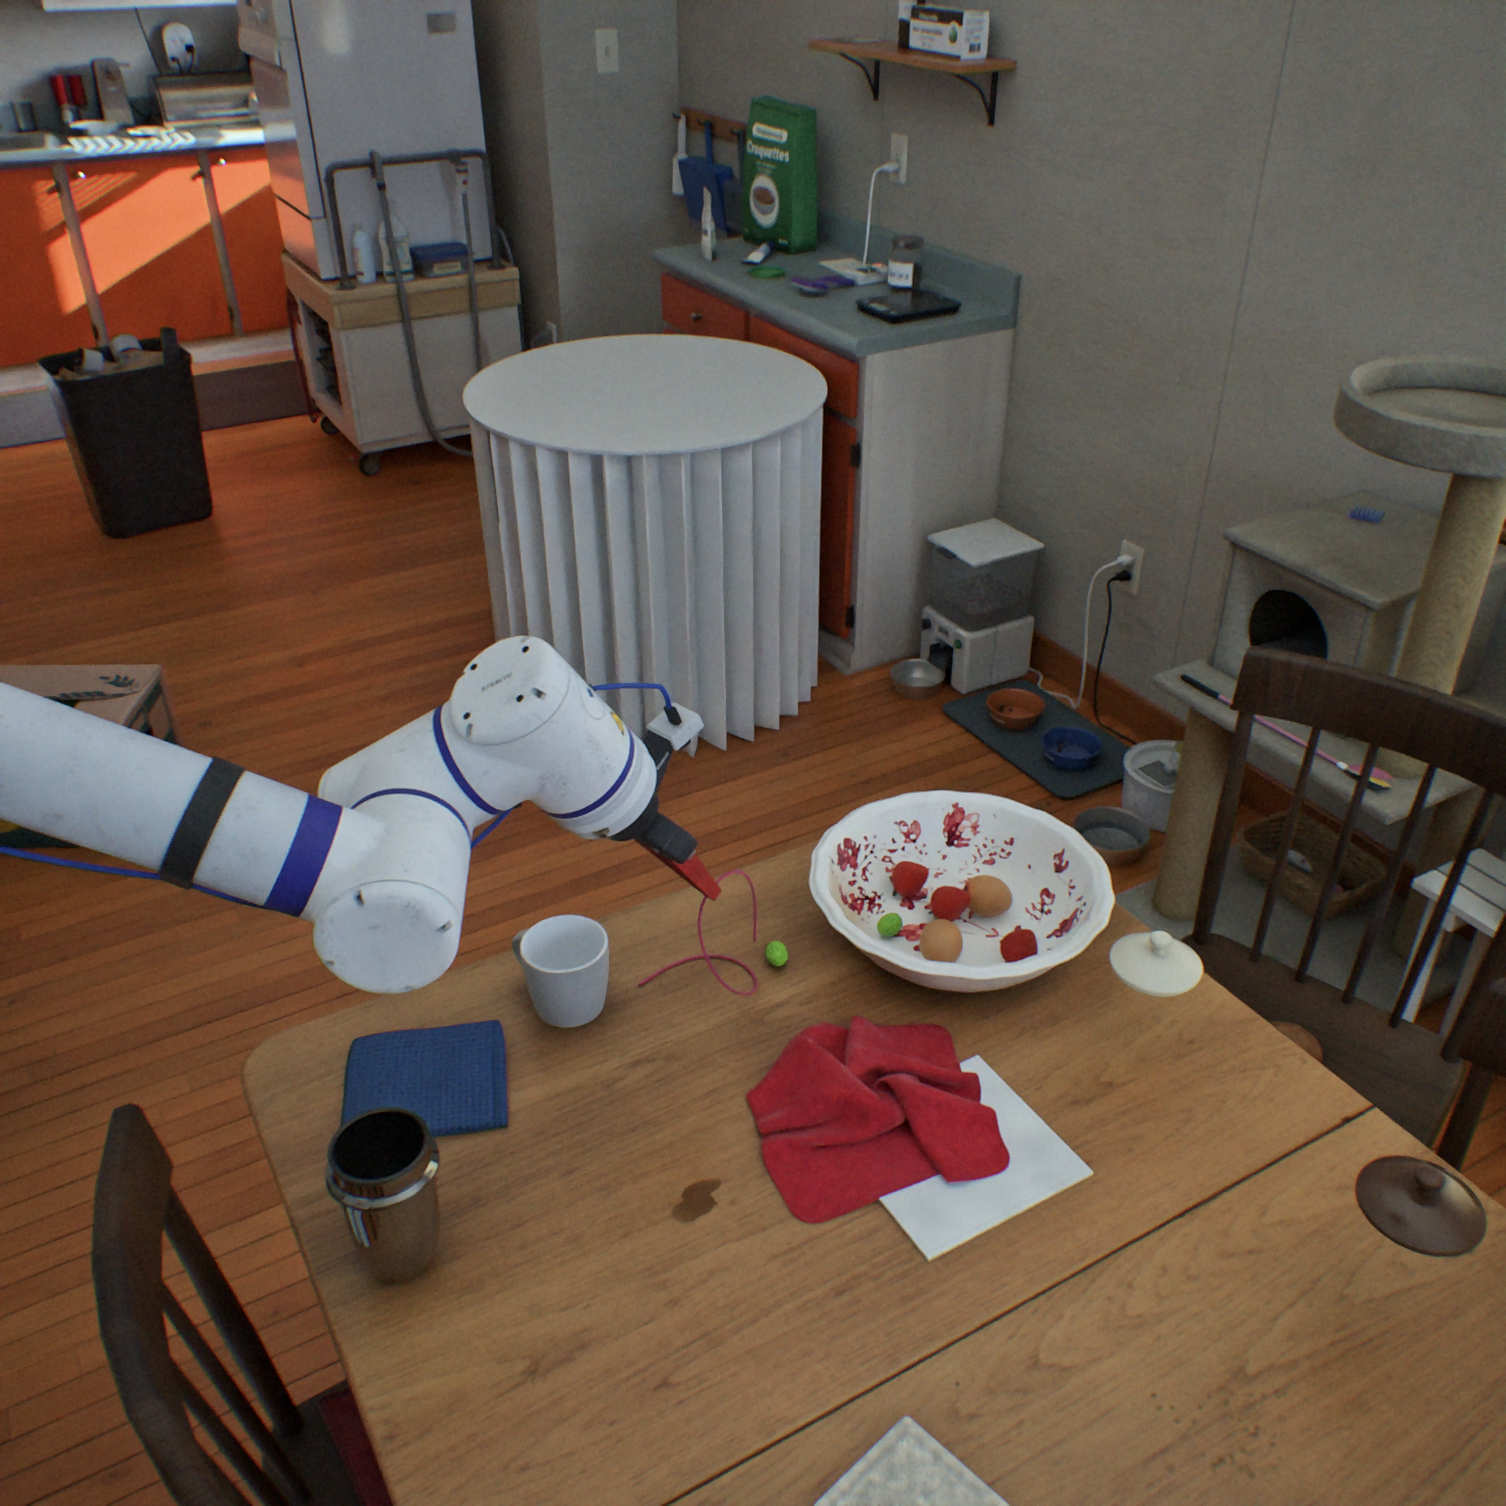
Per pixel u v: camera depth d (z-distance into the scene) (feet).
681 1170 3.999
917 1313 3.603
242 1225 6.816
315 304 14.499
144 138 17.334
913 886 4.915
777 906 5.011
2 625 12.202
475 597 12.656
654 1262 3.736
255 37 13.518
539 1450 3.294
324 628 12.147
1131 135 9.117
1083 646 10.959
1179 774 8.182
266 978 8.328
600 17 13.335
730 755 10.403
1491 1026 4.058
